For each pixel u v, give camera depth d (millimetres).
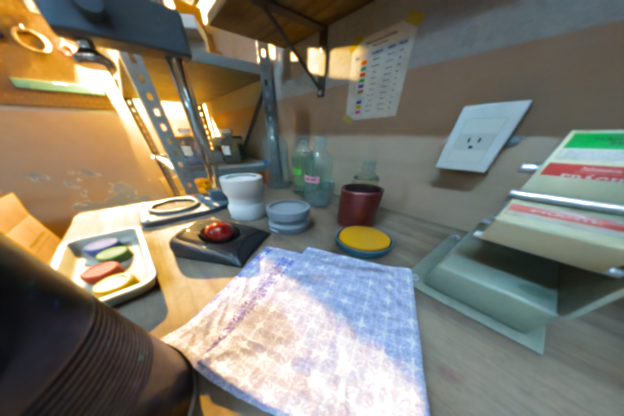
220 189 462
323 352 150
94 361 67
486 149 267
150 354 97
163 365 104
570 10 200
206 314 184
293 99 551
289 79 529
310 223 380
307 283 220
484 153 270
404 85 336
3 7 725
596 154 147
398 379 132
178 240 263
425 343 161
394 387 128
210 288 218
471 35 256
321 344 156
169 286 221
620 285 112
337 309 187
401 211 449
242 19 365
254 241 296
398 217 409
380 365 142
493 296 169
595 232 117
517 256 209
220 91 746
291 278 228
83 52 246
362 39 352
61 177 1056
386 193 458
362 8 333
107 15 238
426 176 375
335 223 380
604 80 202
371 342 158
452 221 375
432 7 271
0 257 51
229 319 179
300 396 123
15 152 922
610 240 108
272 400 120
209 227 273
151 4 255
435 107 318
